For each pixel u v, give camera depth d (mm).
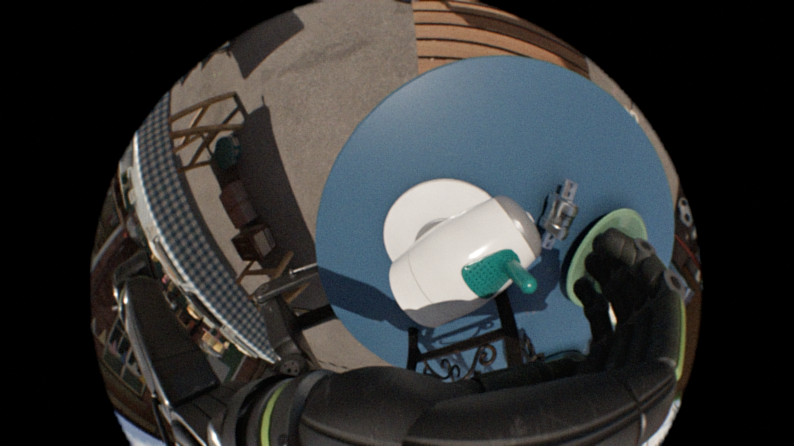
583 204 93
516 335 153
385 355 396
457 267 91
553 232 104
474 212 88
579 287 73
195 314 736
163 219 267
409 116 92
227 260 1549
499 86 55
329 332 2085
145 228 198
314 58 261
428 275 101
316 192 852
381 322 296
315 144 646
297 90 404
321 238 196
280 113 497
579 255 113
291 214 984
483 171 112
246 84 275
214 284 587
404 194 136
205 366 68
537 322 215
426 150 111
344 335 2036
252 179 808
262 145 635
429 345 319
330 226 182
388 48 245
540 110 56
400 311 263
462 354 321
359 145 116
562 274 151
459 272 91
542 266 154
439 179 124
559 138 66
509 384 59
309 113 516
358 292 253
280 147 654
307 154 688
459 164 113
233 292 698
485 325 245
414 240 160
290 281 643
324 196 156
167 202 260
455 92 70
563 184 84
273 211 983
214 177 777
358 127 104
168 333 55
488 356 310
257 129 550
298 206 934
